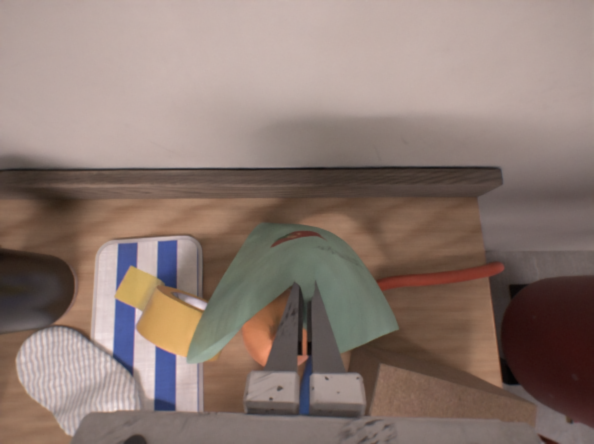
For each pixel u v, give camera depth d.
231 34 0.171
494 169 0.354
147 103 0.232
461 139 0.294
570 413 0.795
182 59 0.189
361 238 0.387
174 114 0.247
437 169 0.353
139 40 0.174
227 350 0.359
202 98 0.227
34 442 0.337
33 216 0.386
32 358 0.348
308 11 0.157
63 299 0.346
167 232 0.384
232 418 0.088
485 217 0.622
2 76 0.202
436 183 0.350
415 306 0.372
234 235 0.385
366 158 0.335
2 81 0.207
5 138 0.283
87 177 0.345
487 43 0.179
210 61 0.191
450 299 0.374
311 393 0.100
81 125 0.262
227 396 0.349
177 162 0.340
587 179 0.408
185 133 0.277
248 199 0.394
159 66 0.194
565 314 0.766
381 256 0.383
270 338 0.271
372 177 0.350
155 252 0.376
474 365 0.359
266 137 0.286
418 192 0.375
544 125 0.270
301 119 0.257
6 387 0.347
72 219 0.386
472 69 0.200
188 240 0.379
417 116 0.254
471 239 0.389
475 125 0.269
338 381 0.102
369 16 0.160
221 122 0.260
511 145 0.308
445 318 0.369
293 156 0.328
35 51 0.181
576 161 0.349
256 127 0.268
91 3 0.151
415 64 0.195
